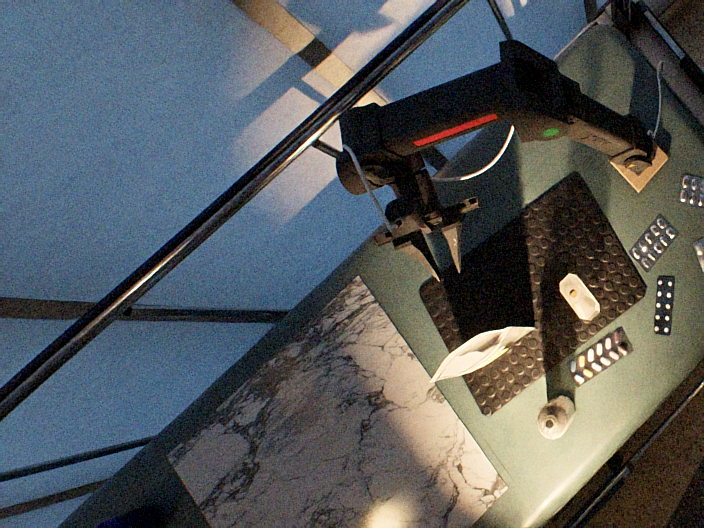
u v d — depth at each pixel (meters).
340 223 1.282
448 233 0.775
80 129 0.689
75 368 0.988
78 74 0.642
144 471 0.989
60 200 0.738
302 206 1.128
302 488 0.981
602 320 1.018
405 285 1.032
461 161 1.065
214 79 0.771
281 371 1.009
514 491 0.980
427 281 1.033
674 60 1.225
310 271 1.336
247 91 0.825
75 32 0.609
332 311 1.024
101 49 0.640
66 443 1.128
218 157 0.876
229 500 0.979
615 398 1.002
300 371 1.009
